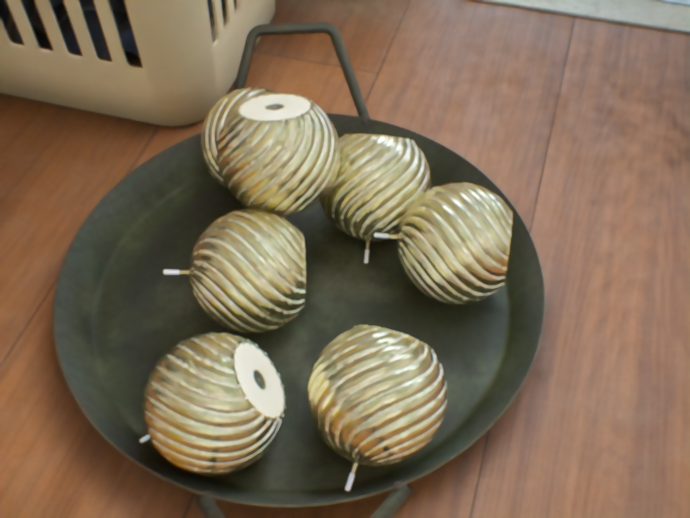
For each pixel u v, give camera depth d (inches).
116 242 28.28
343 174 25.87
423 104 33.06
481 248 23.93
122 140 31.93
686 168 30.54
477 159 30.99
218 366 20.77
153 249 28.25
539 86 33.69
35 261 28.08
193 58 29.99
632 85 33.65
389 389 20.53
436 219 24.16
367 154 25.71
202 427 20.32
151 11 27.84
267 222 23.98
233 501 21.13
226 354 21.07
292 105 24.60
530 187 30.01
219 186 30.15
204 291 23.84
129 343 25.78
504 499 22.45
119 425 23.50
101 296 26.98
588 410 24.15
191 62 30.06
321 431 21.68
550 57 34.91
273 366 22.79
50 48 35.18
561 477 22.83
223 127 24.56
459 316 26.28
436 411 21.18
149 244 28.40
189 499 22.57
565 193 29.80
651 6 36.93
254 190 24.04
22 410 24.40
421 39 35.84
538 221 28.94
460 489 22.65
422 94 33.46
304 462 23.14
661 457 23.18
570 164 30.75
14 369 25.32
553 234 28.55
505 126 32.16
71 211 29.55
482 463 23.13
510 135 31.82
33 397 24.68
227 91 33.43
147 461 22.24
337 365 21.11
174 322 26.28
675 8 36.81
